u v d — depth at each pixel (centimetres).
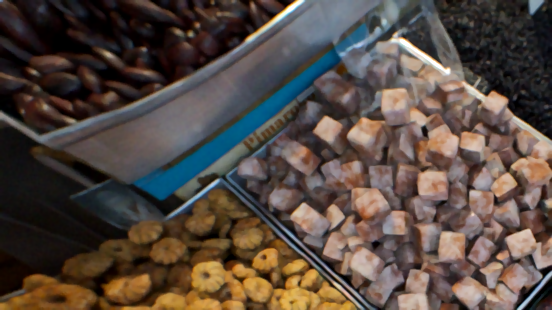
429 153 59.7
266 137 80.0
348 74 77.9
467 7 79.1
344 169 65.1
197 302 54.8
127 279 57.6
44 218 89.0
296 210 64.7
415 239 65.6
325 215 67.7
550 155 71.5
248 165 71.5
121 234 87.8
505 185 65.7
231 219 73.3
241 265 63.5
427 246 63.1
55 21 55.9
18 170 92.4
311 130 76.0
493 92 70.4
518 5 76.7
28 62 56.9
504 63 75.0
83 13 56.3
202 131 60.0
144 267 66.3
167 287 60.5
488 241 64.9
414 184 63.3
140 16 53.4
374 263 61.2
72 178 87.8
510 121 75.5
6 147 93.9
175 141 58.5
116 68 55.8
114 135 54.6
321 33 64.1
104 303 60.1
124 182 57.8
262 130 78.3
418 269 67.9
